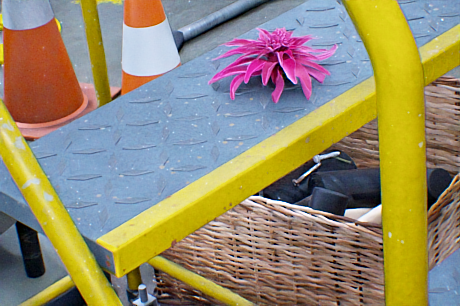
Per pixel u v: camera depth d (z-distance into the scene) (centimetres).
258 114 112.5
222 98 116.1
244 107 114.0
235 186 103.2
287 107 113.1
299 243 191.8
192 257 206.4
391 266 67.8
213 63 122.8
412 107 62.8
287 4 328.1
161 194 101.8
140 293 203.6
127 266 96.6
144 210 99.9
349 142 259.0
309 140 108.6
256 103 114.4
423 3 130.9
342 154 238.2
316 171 233.8
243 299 192.9
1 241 229.7
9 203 104.9
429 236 185.1
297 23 129.6
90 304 95.9
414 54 62.1
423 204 66.0
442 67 120.9
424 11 129.1
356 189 224.0
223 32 316.2
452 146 228.3
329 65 119.9
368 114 114.1
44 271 218.7
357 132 239.5
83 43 319.5
